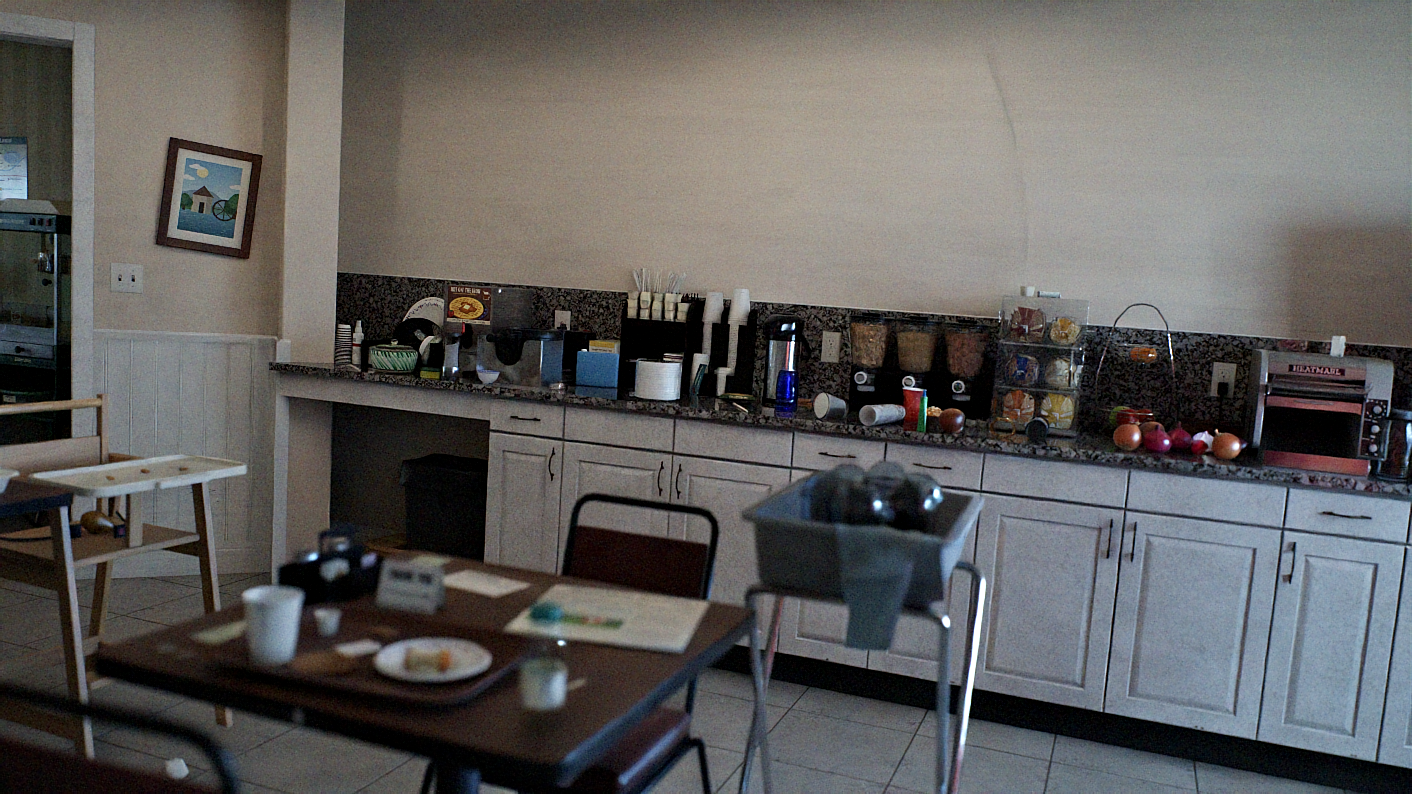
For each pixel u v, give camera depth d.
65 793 1.201
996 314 3.983
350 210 4.946
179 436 4.501
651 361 3.951
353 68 4.880
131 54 4.265
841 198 4.150
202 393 4.516
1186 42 3.692
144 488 2.745
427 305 4.693
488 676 1.535
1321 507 3.098
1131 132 3.775
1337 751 3.132
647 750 2.068
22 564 2.770
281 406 4.428
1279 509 3.136
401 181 4.838
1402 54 3.475
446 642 1.673
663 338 4.422
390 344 4.659
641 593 2.066
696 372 4.179
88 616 3.983
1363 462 3.121
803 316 4.219
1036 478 3.368
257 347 4.577
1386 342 3.554
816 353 4.213
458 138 4.718
